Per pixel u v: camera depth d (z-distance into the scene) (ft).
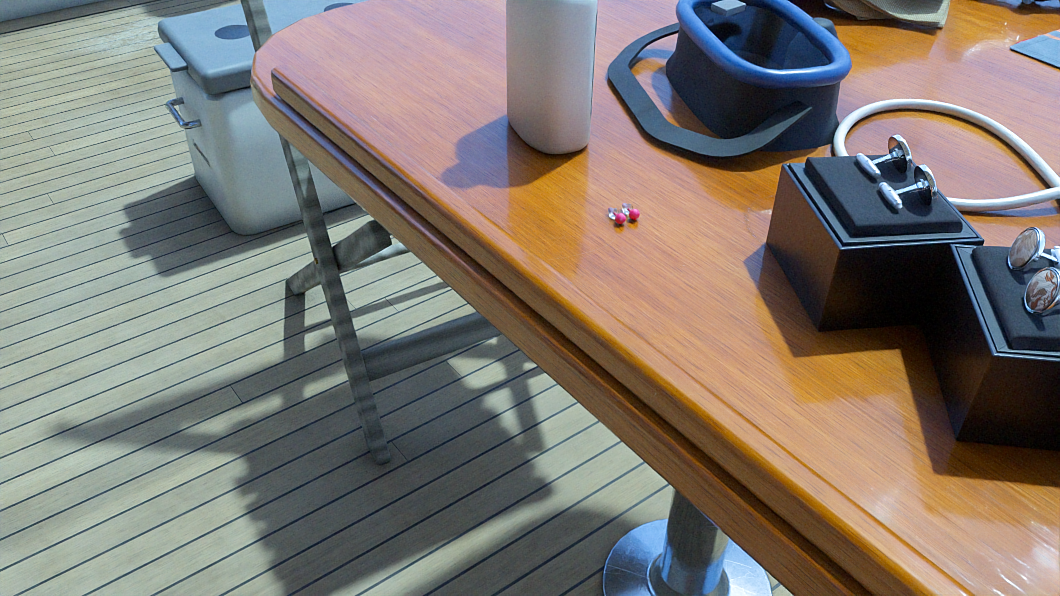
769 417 1.352
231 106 5.434
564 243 1.700
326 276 4.214
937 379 1.420
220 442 4.565
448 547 4.085
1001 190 1.860
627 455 4.520
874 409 1.367
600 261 1.656
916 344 1.484
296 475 4.402
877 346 1.479
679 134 1.978
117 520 4.185
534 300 1.509
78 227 6.044
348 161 1.941
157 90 7.644
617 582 3.917
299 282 5.222
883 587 1.082
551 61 1.816
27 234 5.976
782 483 1.171
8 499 4.275
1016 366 1.223
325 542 4.100
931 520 1.207
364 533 4.140
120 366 4.994
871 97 2.187
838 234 1.426
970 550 1.170
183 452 4.511
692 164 1.931
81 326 5.255
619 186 1.859
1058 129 2.068
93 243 5.902
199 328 5.250
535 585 3.935
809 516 1.144
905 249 1.420
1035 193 1.778
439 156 1.949
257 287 5.554
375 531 4.149
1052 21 2.572
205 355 5.070
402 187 1.765
